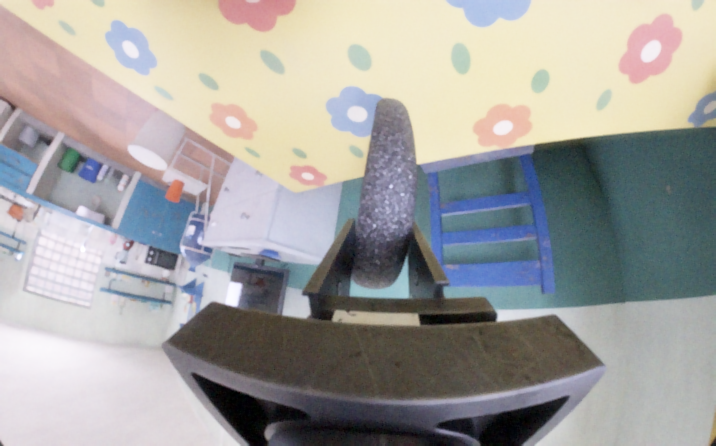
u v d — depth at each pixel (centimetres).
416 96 15.3
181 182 134.0
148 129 92.4
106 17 6.1
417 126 18.5
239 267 114.9
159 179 206.9
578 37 6.8
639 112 8.5
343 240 8.9
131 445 52.9
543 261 44.7
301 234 86.2
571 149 56.9
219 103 17.1
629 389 20.9
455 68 12.2
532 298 51.6
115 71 11.0
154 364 166.8
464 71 12.2
